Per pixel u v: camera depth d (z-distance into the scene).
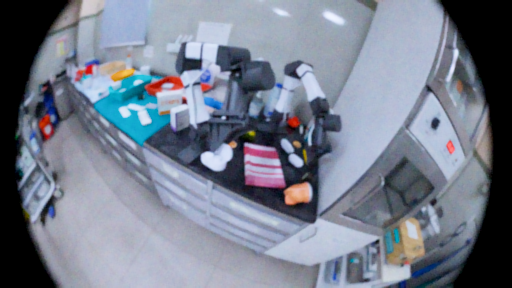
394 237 0.482
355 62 0.711
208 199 0.706
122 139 0.740
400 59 0.252
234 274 0.909
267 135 0.857
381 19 0.337
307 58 0.823
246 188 0.562
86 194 0.805
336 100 0.920
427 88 0.162
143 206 1.059
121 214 0.905
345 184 0.452
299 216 0.527
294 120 0.979
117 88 0.762
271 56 0.891
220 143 0.356
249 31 0.815
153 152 0.677
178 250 0.919
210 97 0.821
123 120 0.611
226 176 0.577
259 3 0.660
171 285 0.683
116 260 0.604
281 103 0.767
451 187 0.632
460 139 0.121
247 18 0.753
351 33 0.601
